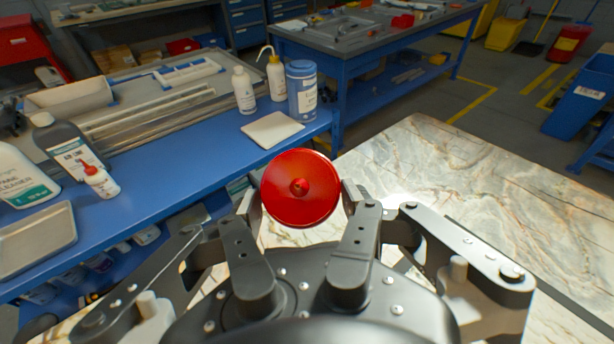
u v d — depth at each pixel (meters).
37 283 0.560
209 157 0.815
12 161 0.618
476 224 0.616
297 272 0.085
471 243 0.088
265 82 1.176
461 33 3.955
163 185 0.733
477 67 3.271
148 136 0.980
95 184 0.659
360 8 2.409
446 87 2.922
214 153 0.829
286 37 1.988
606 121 2.155
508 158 0.778
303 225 0.148
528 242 0.576
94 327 0.071
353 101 2.361
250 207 0.136
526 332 0.452
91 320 0.071
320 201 0.148
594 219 0.610
